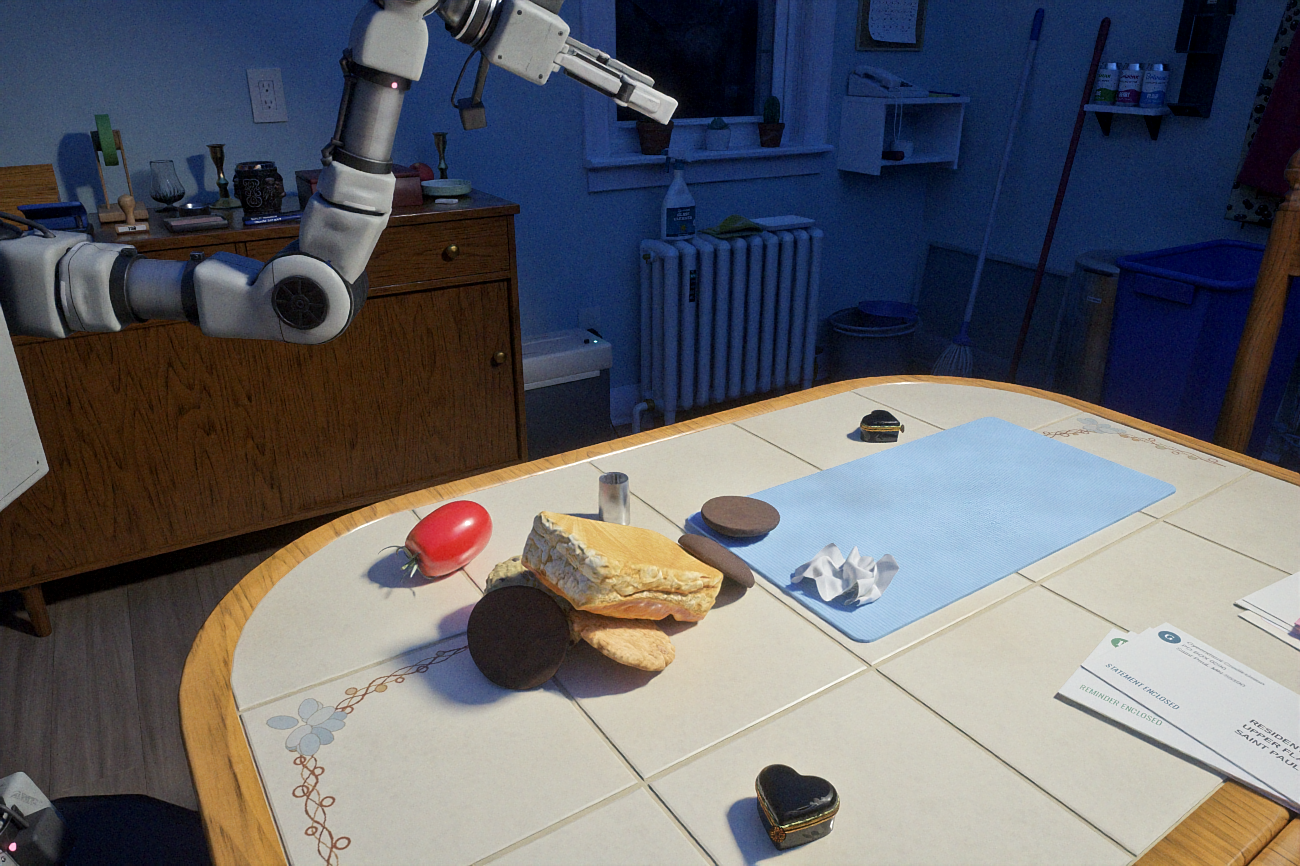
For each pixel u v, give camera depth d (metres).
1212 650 0.645
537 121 2.498
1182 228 2.596
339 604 0.710
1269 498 0.882
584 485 0.907
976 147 3.161
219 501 1.966
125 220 1.878
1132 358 1.950
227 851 0.487
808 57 2.903
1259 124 2.262
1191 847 0.490
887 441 1.007
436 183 2.242
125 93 1.967
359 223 0.820
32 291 0.815
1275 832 0.503
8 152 1.890
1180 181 2.572
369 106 0.784
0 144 1.878
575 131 2.568
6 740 1.603
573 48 0.884
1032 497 0.878
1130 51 2.615
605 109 2.581
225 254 0.877
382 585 0.736
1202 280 1.765
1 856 0.573
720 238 2.741
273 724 0.582
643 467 0.947
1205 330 1.798
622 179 2.685
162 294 0.841
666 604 0.641
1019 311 3.119
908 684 0.622
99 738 1.613
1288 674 0.629
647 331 2.840
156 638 1.894
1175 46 2.413
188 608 1.999
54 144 1.930
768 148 2.898
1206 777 0.539
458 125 2.386
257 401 1.935
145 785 1.510
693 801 0.524
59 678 1.767
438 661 0.645
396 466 2.182
